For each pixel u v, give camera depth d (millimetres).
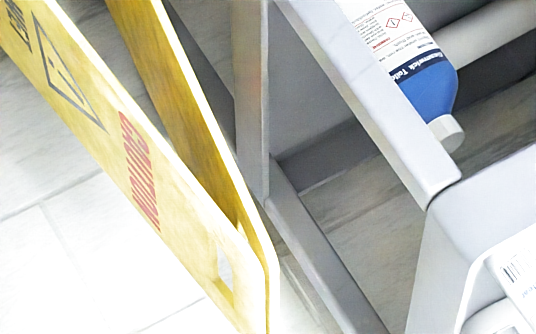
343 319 1593
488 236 1163
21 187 1759
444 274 1228
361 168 1771
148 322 1672
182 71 1386
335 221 1736
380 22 1399
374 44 1390
